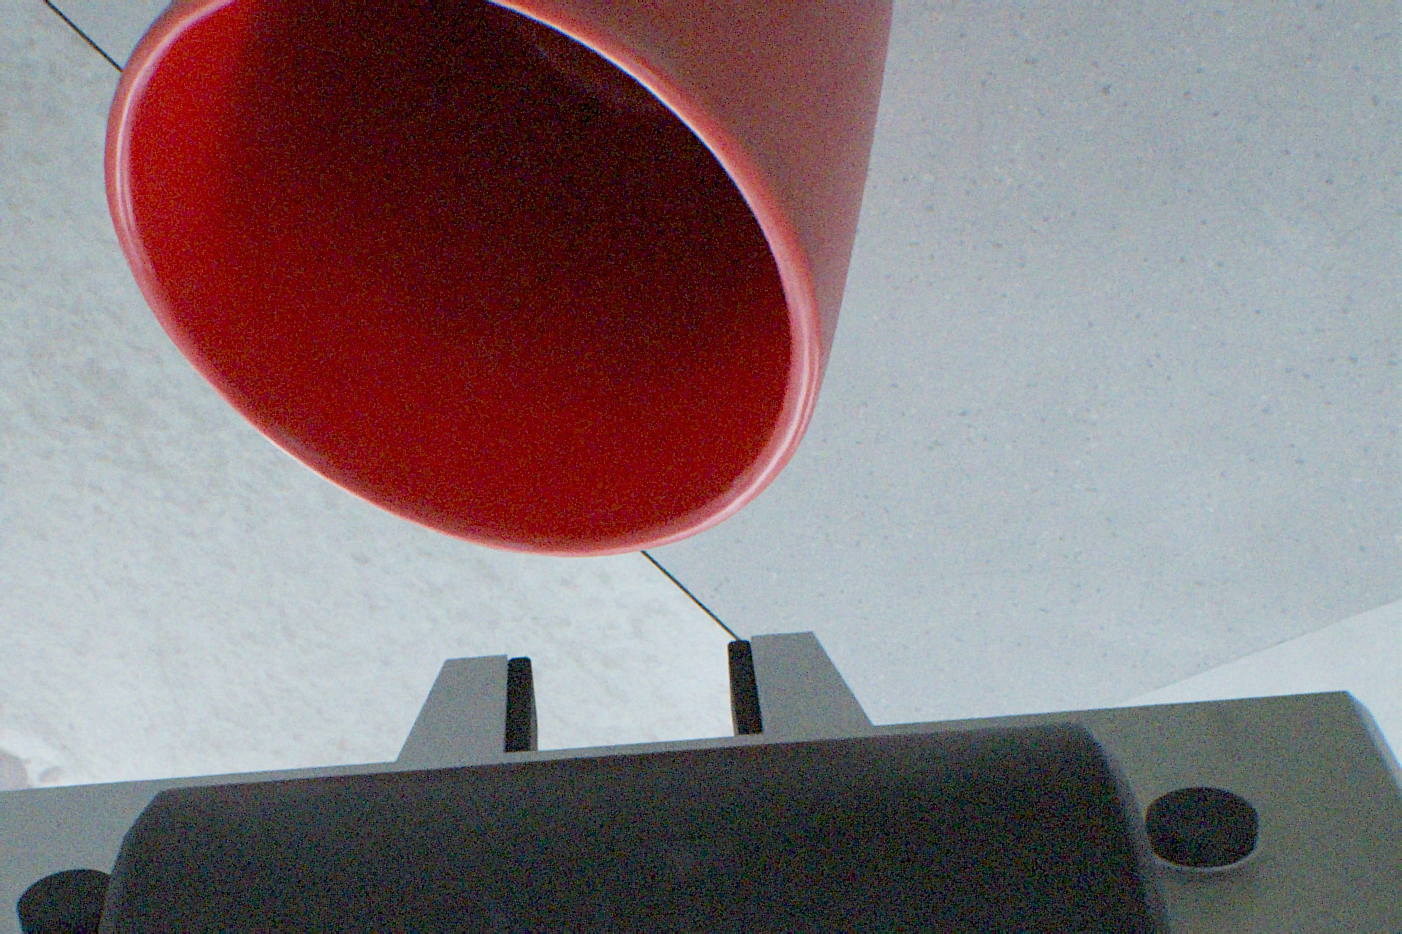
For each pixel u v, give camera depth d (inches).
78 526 24.25
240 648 24.89
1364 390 17.61
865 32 14.71
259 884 4.37
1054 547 19.86
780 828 4.37
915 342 18.71
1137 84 16.34
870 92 14.80
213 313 15.78
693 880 4.28
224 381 15.89
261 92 15.64
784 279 13.59
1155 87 16.31
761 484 14.85
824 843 4.33
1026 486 19.45
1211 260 17.21
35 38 19.46
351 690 24.78
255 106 15.64
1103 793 4.37
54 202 20.83
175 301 15.56
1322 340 17.40
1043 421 18.88
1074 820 4.32
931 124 17.15
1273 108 16.12
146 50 13.92
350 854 4.41
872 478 19.97
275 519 23.09
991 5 16.27
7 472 23.98
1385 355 17.31
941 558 20.40
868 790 4.45
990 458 19.36
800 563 21.05
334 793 4.64
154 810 4.63
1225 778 5.84
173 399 22.26
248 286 15.95
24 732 27.59
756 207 13.27
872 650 21.58
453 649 23.67
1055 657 20.84
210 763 26.74
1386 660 72.40
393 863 4.38
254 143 15.76
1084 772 4.44
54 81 19.75
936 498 19.90
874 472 19.91
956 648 21.18
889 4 15.44
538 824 4.44
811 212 13.55
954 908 4.20
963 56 16.64
